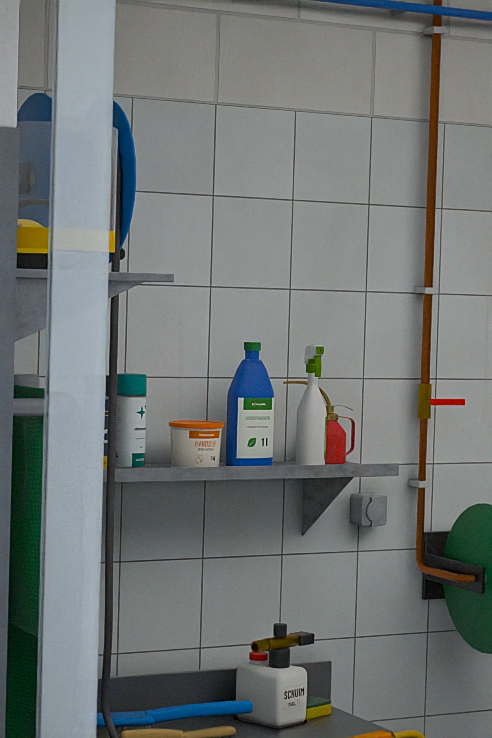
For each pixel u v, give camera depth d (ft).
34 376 12.280
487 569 13.854
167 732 12.230
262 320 13.718
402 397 14.316
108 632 12.023
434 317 14.417
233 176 13.550
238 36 13.515
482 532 13.915
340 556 14.126
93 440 12.520
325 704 13.580
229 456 13.209
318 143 13.866
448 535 14.316
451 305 14.484
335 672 14.155
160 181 13.282
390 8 13.892
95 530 13.178
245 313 13.650
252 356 13.233
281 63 13.689
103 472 12.312
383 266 14.180
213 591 13.637
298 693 13.211
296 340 13.859
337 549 14.111
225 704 12.805
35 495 8.700
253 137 13.611
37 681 9.242
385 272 14.191
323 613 14.081
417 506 14.322
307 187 13.840
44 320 8.538
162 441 13.387
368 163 14.075
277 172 13.717
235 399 13.161
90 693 13.033
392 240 14.206
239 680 13.305
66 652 8.976
